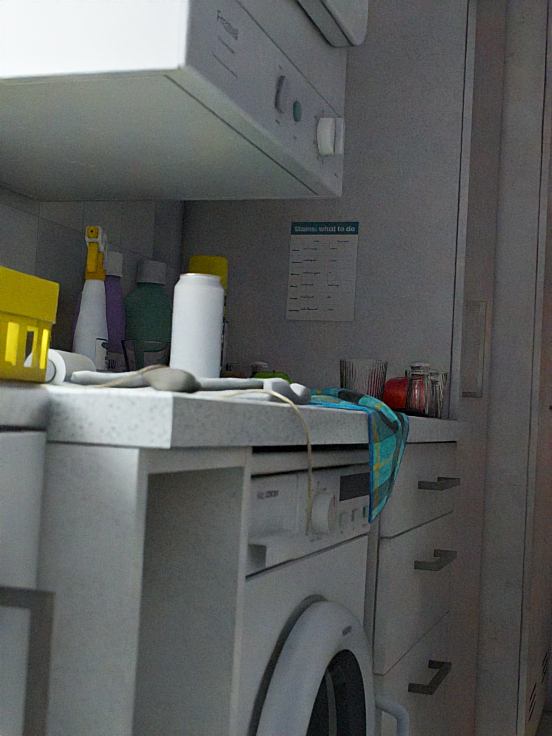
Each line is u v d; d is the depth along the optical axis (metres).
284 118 1.316
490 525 2.588
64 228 1.852
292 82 1.341
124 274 2.078
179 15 1.032
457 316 2.147
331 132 1.448
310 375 2.234
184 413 0.750
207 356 1.357
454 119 2.173
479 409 2.446
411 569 1.718
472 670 2.501
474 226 2.257
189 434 0.761
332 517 1.255
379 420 1.315
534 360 2.582
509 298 2.609
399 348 2.178
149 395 0.736
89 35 1.061
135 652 0.742
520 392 2.586
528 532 2.561
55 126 1.268
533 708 2.776
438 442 1.958
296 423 1.008
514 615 2.557
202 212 2.334
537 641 2.833
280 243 2.273
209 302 1.360
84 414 0.750
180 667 0.949
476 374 2.375
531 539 2.557
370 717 1.402
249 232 2.297
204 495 0.953
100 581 0.737
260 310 2.278
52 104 1.176
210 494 0.951
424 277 2.172
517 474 2.576
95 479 0.744
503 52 2.626
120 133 1.283
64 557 0.747
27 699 0.680
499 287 2.618
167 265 2.269
